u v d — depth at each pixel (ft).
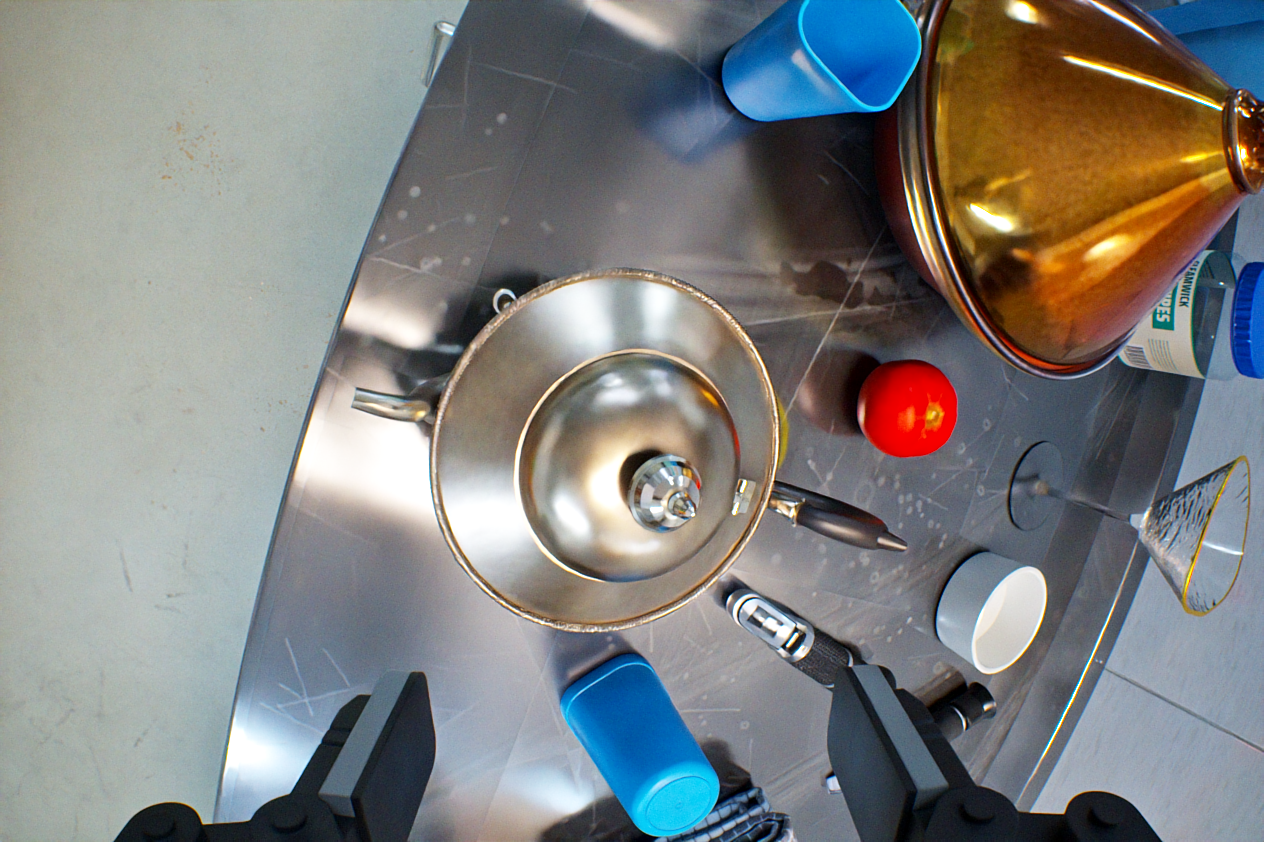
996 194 0.989
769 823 1.383
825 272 1.338
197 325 3.416
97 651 3.445
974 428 1.564
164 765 3.686
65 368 3.170
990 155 0.972
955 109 0.982
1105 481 1.831
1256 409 1.547
